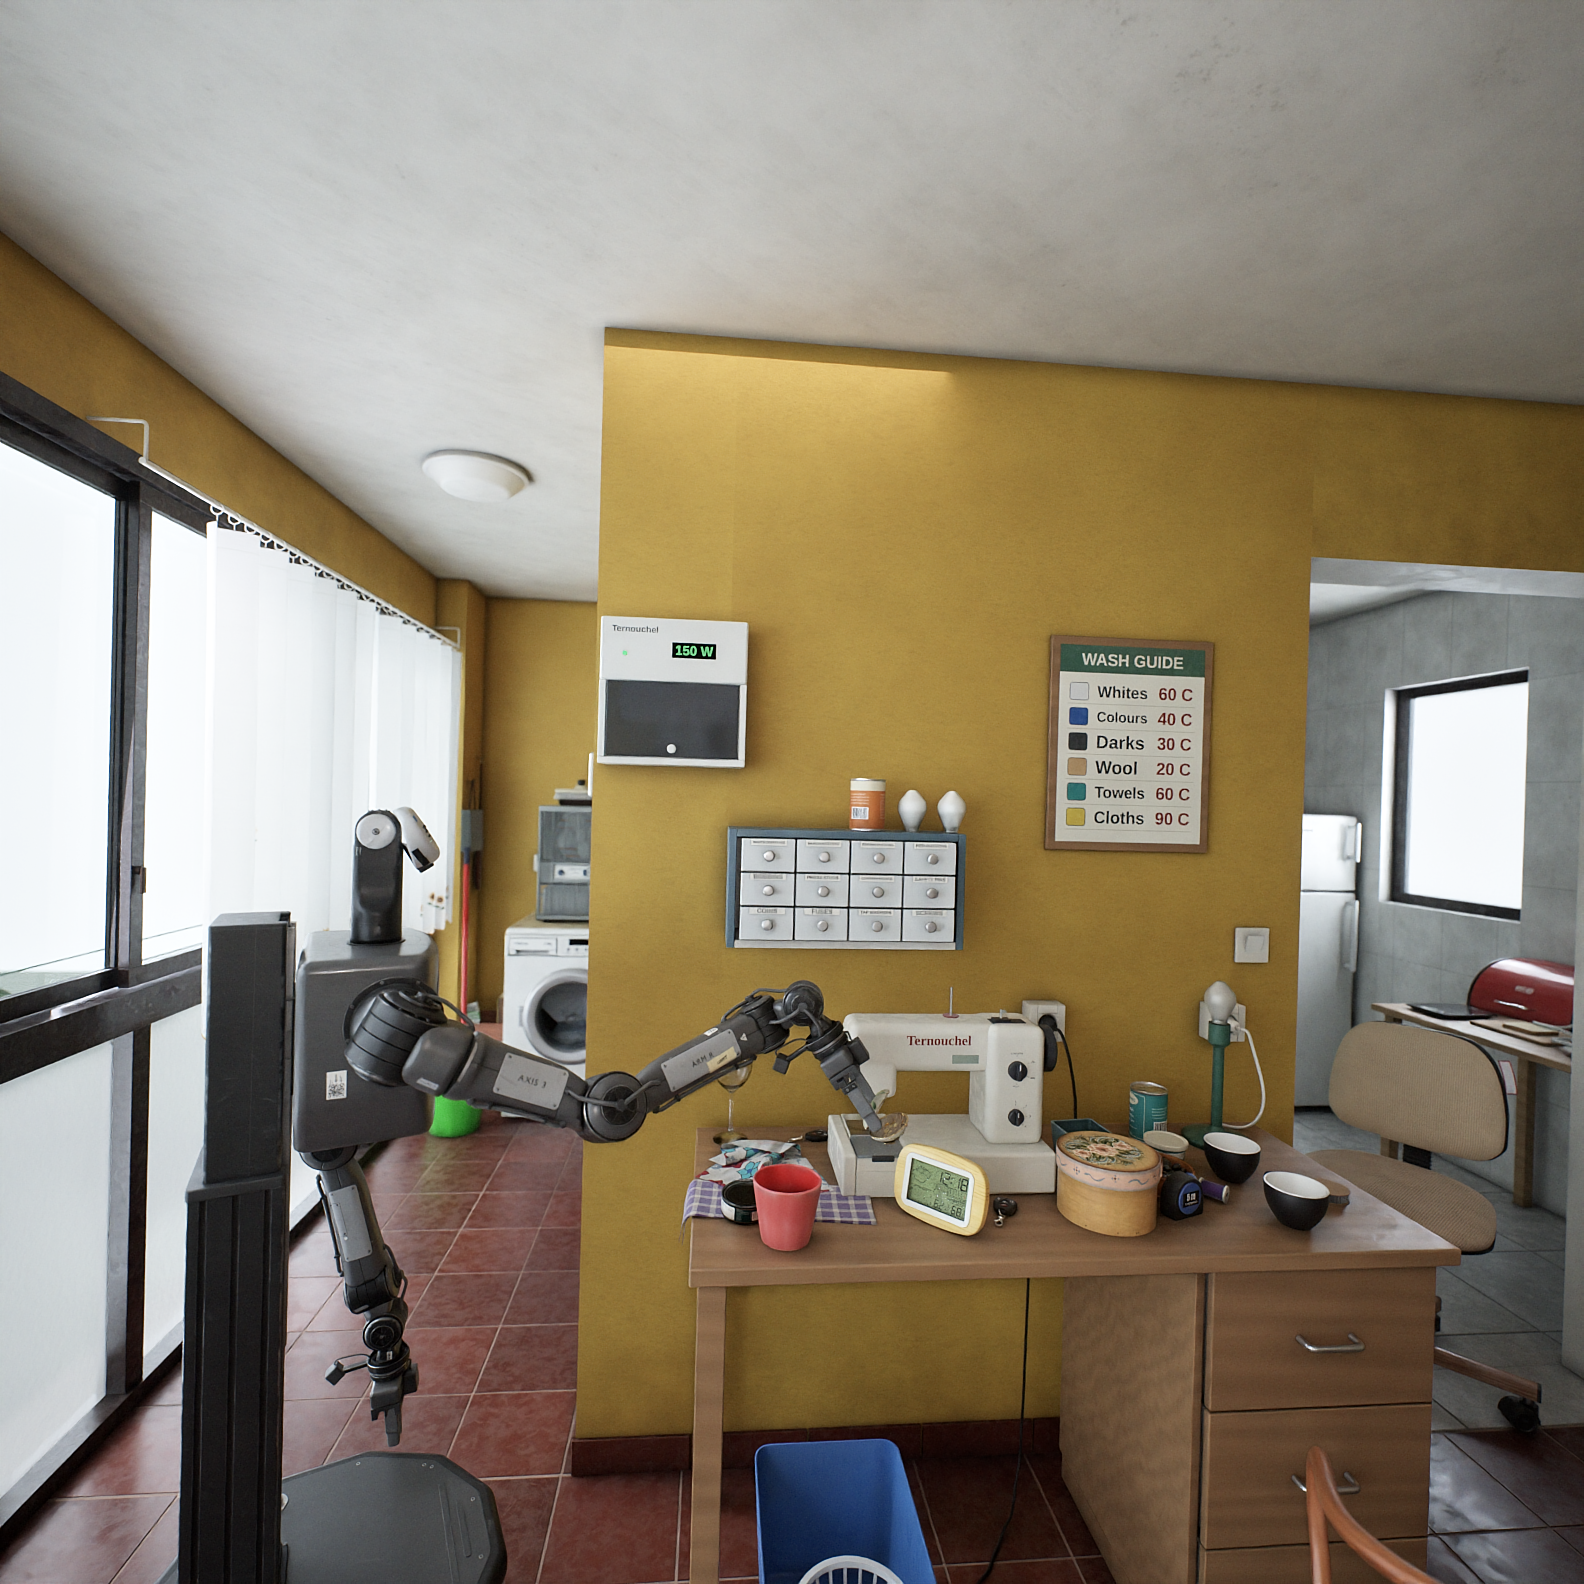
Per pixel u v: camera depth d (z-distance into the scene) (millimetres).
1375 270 1496
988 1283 1841
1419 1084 2232
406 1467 1447
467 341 1816
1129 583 1858
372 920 1221
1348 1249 1314
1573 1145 2182
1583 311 1600
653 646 1675
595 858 1752
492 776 4207
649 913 1764
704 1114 1778
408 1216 2793
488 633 4199
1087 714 1837
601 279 1584
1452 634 3524
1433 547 1927
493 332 1777
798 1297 1801
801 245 1471
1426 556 1925
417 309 1700
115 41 1102
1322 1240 1340
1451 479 1930
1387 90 1124
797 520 1786
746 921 1603
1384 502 1914
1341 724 4135
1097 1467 1624
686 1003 1773
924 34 1061
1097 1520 1620
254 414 2203
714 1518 1232
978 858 1830
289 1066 1167
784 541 1784
